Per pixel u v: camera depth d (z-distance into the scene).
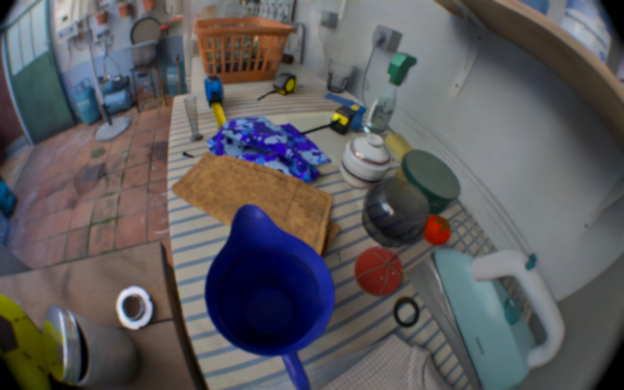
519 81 0.242
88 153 1.342
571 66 0.082
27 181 0.866
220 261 0.146
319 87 0.697
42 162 1.082
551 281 0.222
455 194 0.348
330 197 0.356
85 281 0.183
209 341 0.185
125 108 1.906
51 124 1.240
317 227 0.295
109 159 1.360
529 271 0.142
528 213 0.288
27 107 0.785
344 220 0.336
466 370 0.174
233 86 0.665
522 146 0.280
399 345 0.188
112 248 0.929
